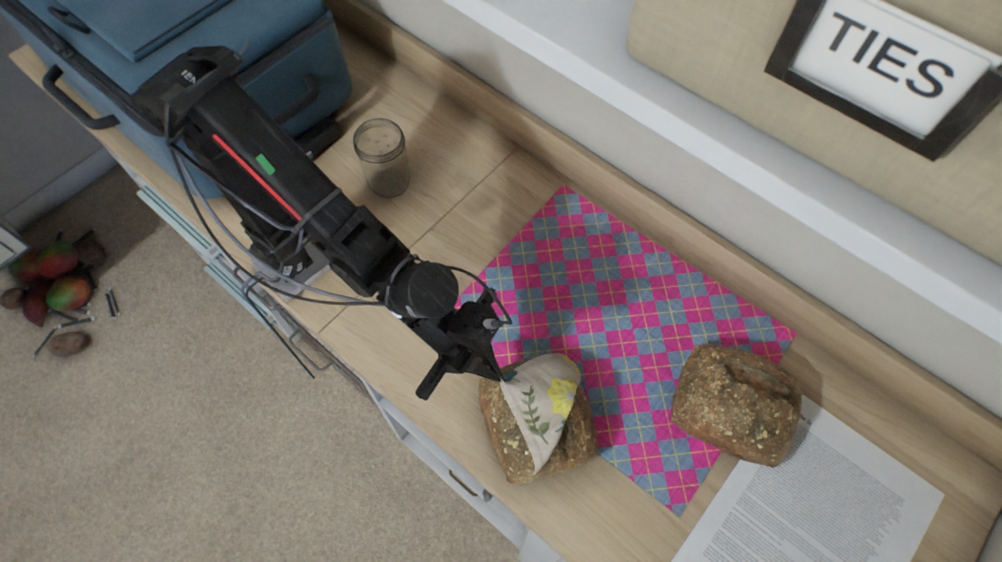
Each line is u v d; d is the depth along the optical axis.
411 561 1.641
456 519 1.688
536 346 0.950
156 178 1.089
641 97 0.411
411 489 1.723
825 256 0.835
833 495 0.855
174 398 1.836
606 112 0.930
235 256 1.020
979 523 0.840
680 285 0.998
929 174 0.339
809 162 0.387
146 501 1.706
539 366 0.854
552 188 1.083
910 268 0.361
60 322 1.943
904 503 0.851
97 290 1.994
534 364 0.858
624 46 0.431
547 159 1.095
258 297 1.147
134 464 1.750
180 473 1.739
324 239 0.691
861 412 0.908
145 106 0.643
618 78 0.418
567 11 0.446
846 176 0.377
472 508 1.701
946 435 0.893
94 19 0.940
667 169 0.927
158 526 1.677
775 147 0.392
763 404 0.822
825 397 0.917
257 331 1.932
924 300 0.774
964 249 0.359
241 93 0.630
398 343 0.953
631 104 0.421
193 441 1.779
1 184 1.960
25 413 1.814
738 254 0.933
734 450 0.844
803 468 0.871
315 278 0.997
